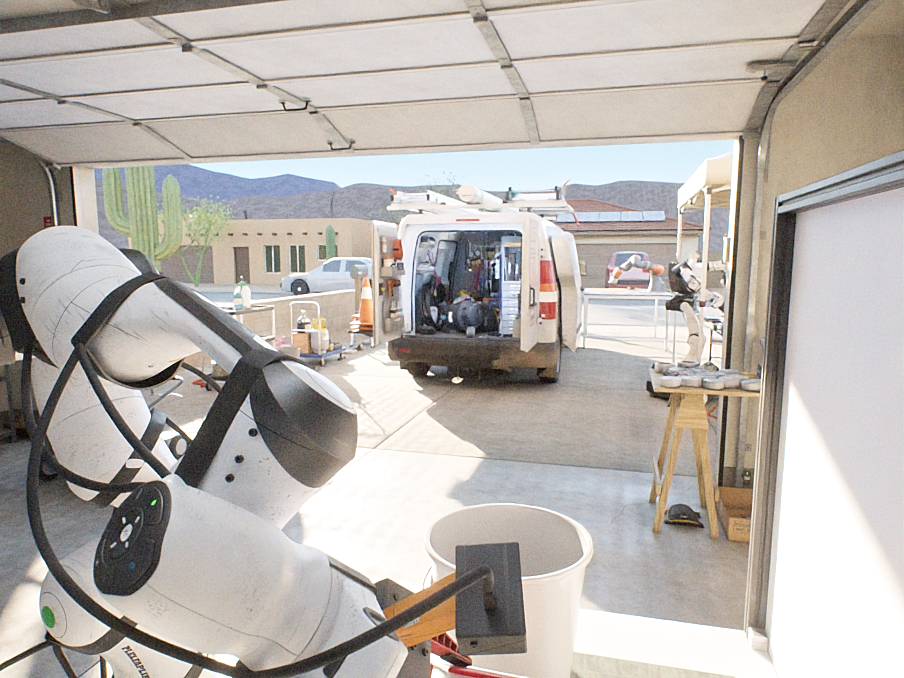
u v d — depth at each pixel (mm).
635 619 1205
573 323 6644
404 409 5778
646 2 2052
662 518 3168
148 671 686
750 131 3338
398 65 2739
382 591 491
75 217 4761
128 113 3630
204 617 363
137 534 361
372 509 3474
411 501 3589
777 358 1071
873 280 720
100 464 697
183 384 6908
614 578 2727
